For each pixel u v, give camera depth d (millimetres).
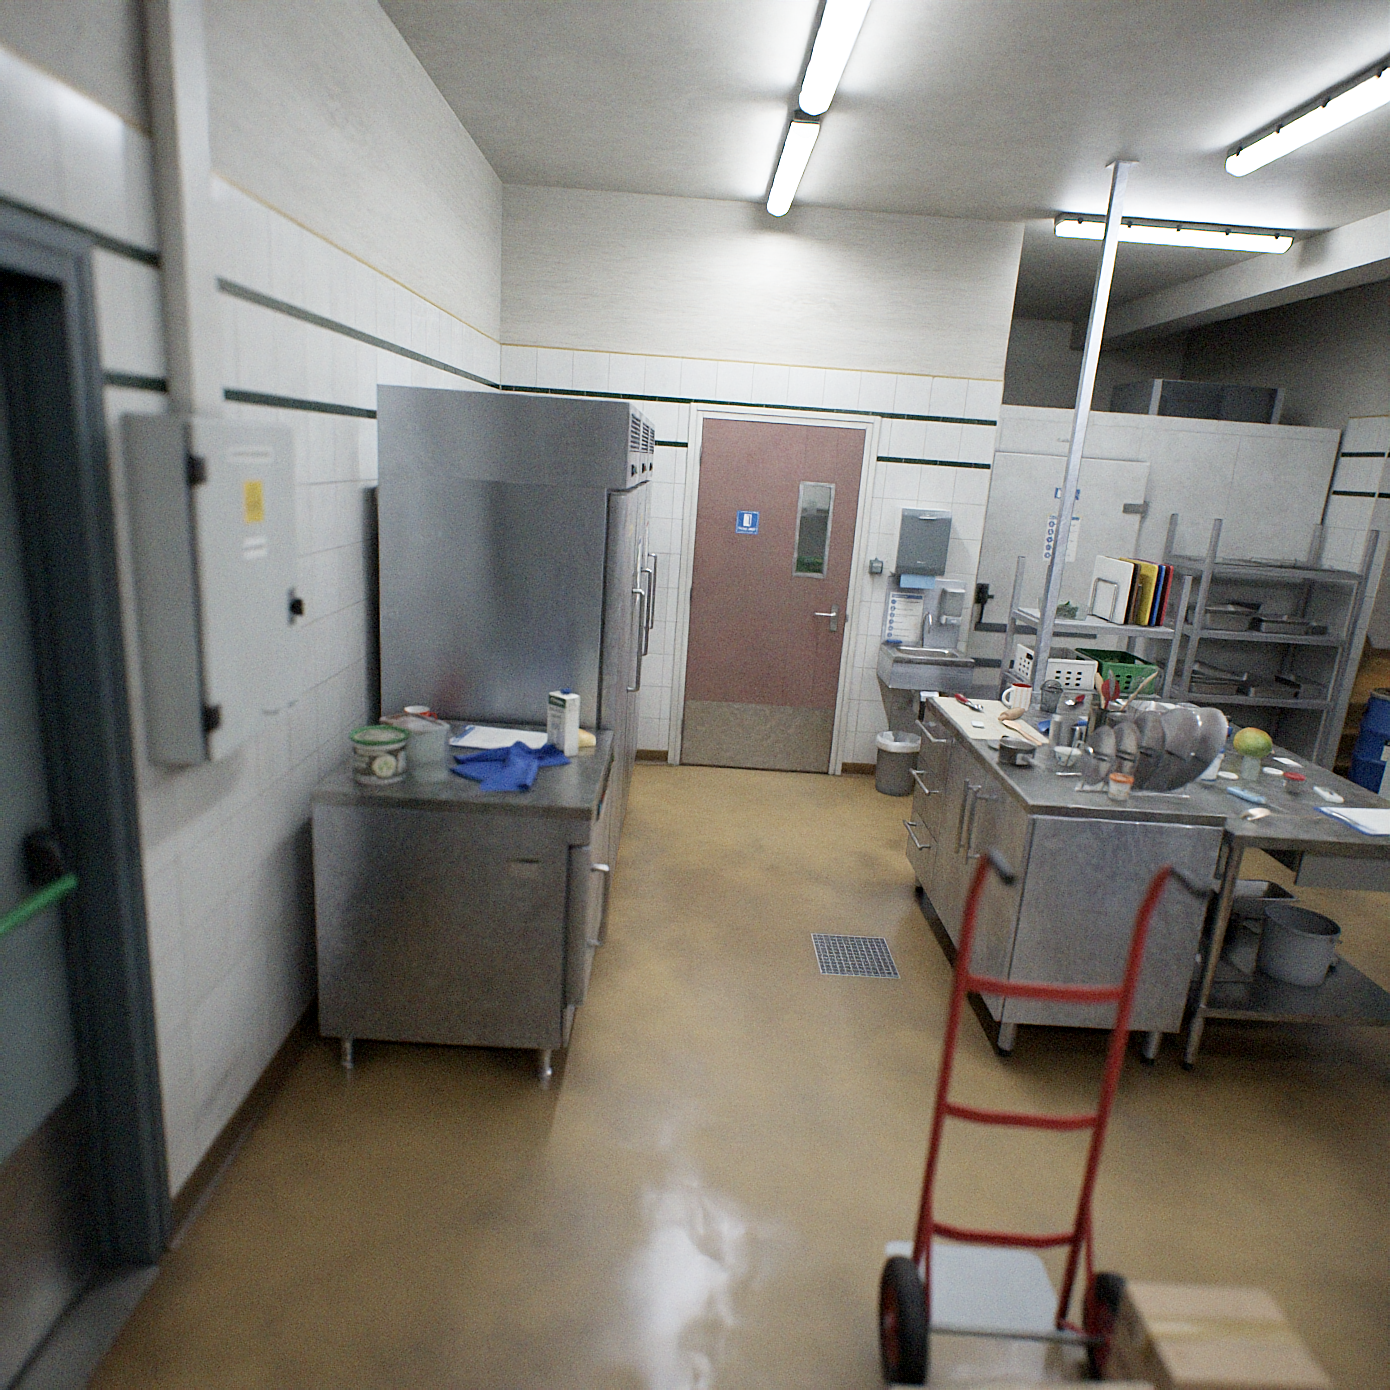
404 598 3153
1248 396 6000
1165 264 5624
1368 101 2950
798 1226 2299
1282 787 3271
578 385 5130
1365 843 2795
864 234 4957
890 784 5384
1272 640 5608
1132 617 4669
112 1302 1971
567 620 3174
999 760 3182
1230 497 5983
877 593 5420
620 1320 2017
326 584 2817
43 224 1504
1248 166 3597
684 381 5127
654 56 3203
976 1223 2348
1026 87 3239
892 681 5160
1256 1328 1597
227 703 1958
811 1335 2013
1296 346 6441
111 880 1835
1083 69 3067
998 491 5886
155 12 1736
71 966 1865
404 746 2616
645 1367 1917
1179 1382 1500
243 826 2371
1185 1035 3225
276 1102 2595
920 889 4170
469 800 2520
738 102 3560
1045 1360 1994
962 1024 3197
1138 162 3886
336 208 2724
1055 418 5858
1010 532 5949
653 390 5138
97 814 1801
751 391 5142
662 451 5218
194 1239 2142
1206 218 4627
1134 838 2809
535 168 4590
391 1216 2243
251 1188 2296
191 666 1868
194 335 1888
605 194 4903
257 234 2239
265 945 2552
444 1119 2576
